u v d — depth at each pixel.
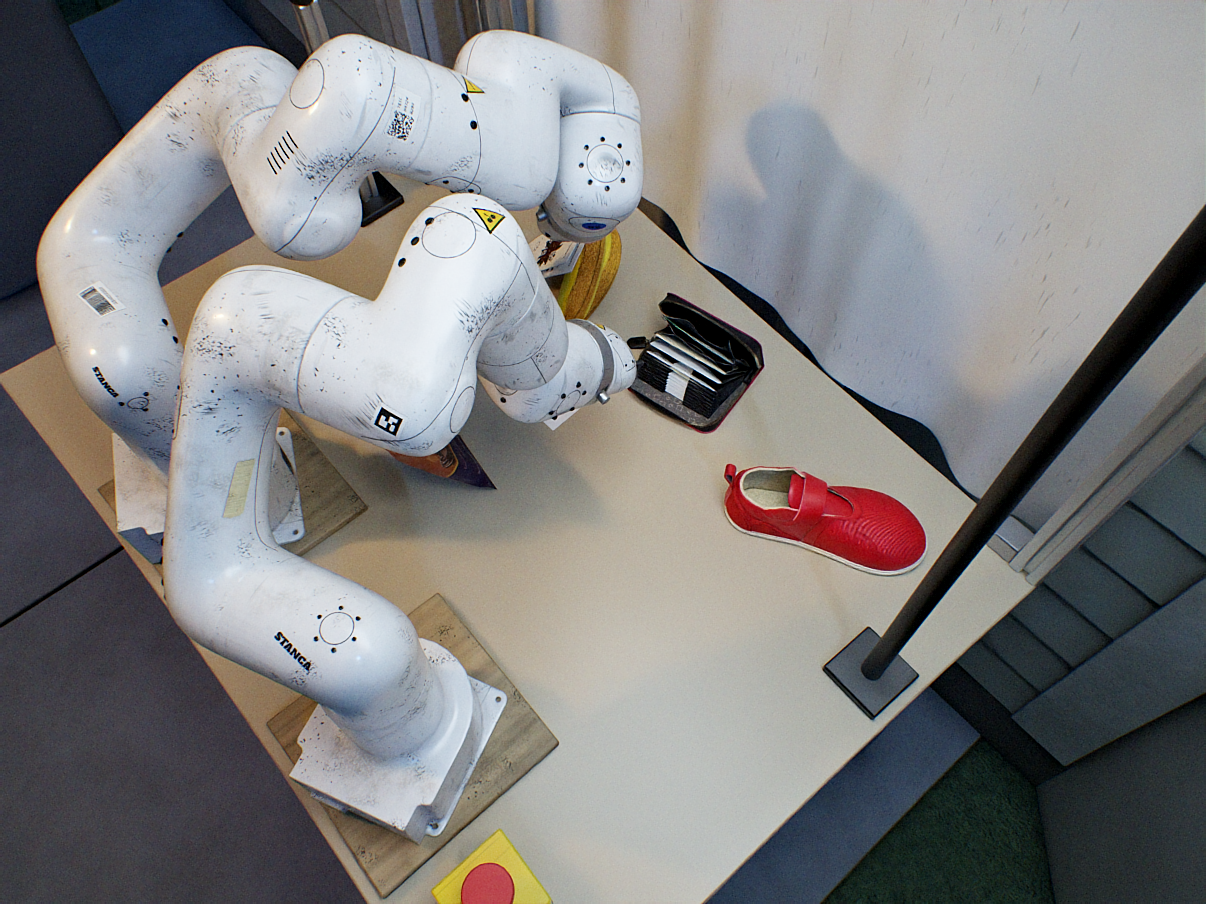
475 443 1.074
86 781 1.677
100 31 2.457
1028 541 0.987
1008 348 0.892
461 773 0.881
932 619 0.980
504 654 0.967
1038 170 0.765
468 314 0.597
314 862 1.612
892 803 1.642
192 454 0.646
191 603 0.689
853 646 0.955
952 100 0.776
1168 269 0.434
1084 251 0.766
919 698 1.717
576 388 0.840
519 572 1.005
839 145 0.903
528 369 0.730
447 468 0.965
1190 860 1.226
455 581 1.002
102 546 1.862
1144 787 1.325
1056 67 0.701
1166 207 0.691
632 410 1.091
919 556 0.990
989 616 0.981
